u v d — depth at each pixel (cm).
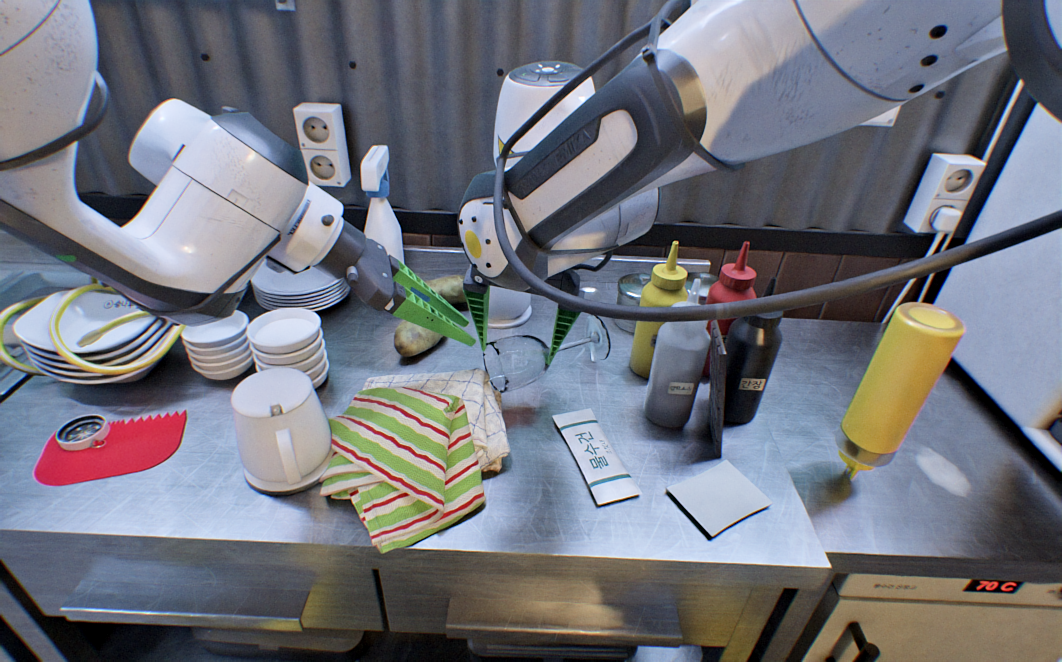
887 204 99.5
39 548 60.4
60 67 27.8
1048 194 80.4
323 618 68.5
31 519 59.8
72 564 63.3
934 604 89.1
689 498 64.5
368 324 92.2
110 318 80.2
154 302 43.8
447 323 68.7
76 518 60.1
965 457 80.2
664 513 63.9
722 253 105.4
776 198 100.6
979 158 95.9
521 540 60.2
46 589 66.3
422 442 62.6
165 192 44.8
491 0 83.7
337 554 59.8
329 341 87.9
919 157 95.0
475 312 72.9
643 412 77.6
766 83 27.8
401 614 67.6
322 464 66.7
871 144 93.6
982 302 91.3
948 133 93.6
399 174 99.3
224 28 87.5
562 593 64.3
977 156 95.9
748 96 28.4
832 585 91.1
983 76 88.1
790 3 25.5
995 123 92.7
